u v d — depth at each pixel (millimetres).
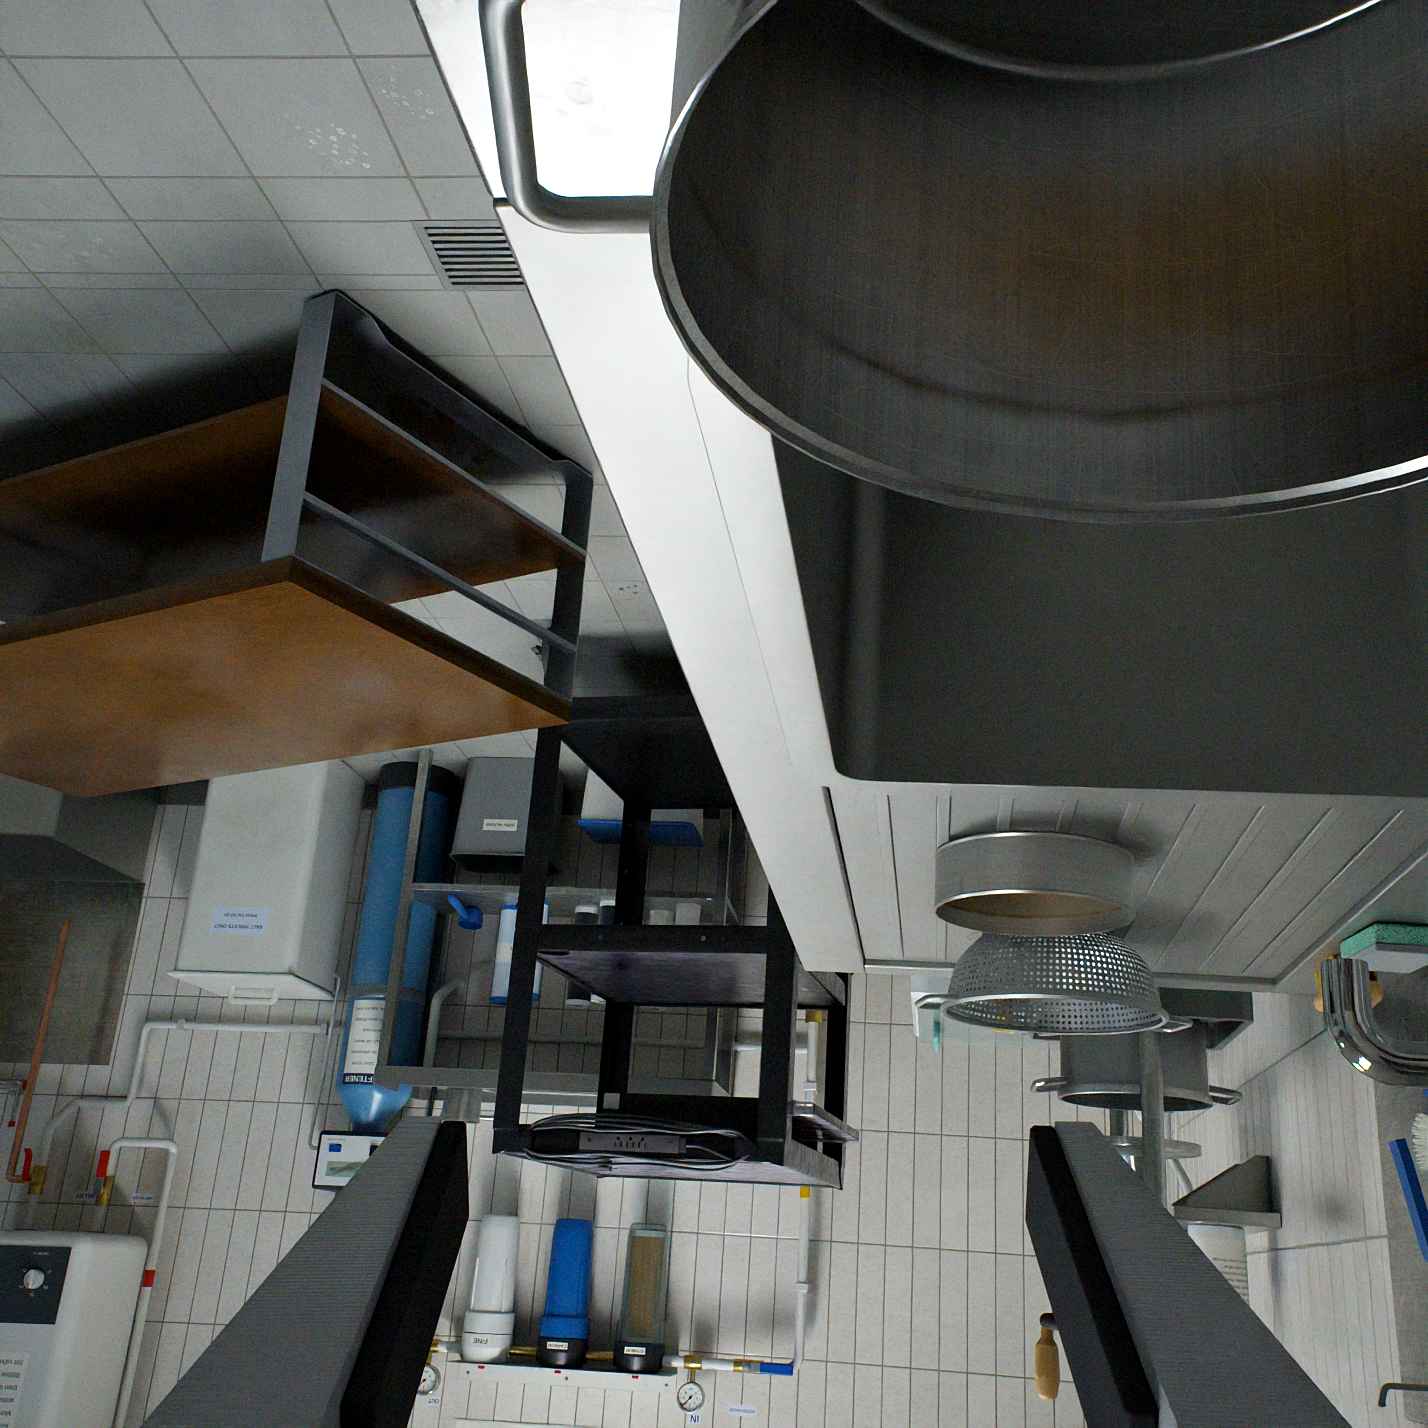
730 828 4069
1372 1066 799
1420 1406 1785
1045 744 1272
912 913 1762
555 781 3263
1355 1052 802
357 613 2188
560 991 4332
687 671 1069
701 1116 3021
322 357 2198
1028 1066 4132
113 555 2753
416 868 4135
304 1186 4238
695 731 3347
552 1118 3017
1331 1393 2201
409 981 4185
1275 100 505
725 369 417
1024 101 520
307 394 2190
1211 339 487
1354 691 1260
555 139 575
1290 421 468
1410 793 1229
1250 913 1642
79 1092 4391
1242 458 470
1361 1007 807
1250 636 1284
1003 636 1307
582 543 2672
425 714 2567
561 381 2431
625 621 3314
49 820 4104
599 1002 4054
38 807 4111
